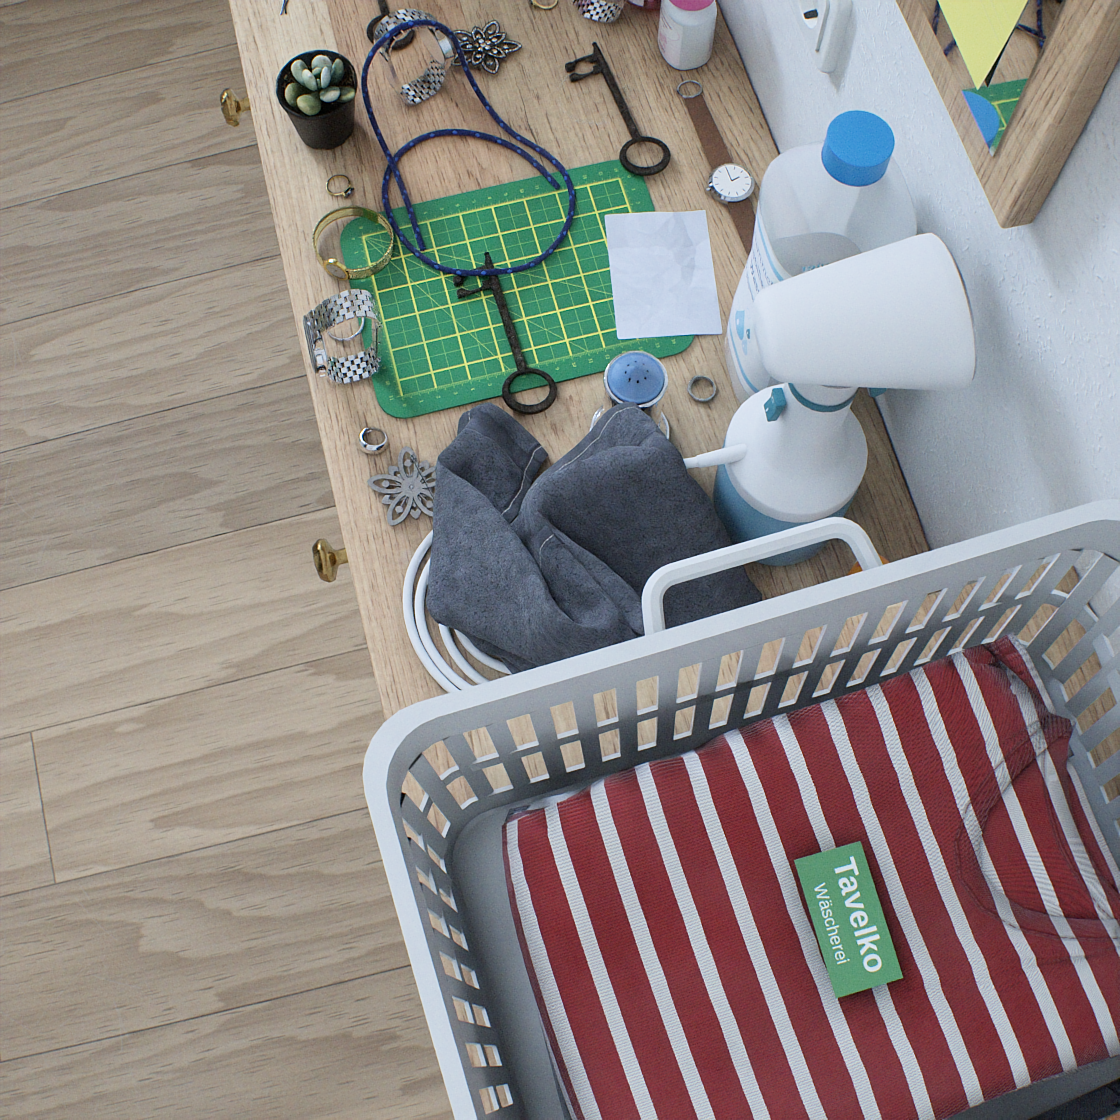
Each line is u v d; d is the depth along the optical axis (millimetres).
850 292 748
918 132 845
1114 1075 686
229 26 2093
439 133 1116
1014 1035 580
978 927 603
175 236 1967
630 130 1114
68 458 1854
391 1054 1607
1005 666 637
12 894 1663
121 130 2029
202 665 1761
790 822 615
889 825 616
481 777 676
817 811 616
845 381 754
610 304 1067
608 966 597
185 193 1991
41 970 1633
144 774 1714
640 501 910
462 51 1091
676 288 1071
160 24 2096
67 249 1961
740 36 1141
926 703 629
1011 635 643
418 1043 1612
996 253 784
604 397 976
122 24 2097
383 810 563
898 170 843
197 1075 1596
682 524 916
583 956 597
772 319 749
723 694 669
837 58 941
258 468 1849
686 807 615
